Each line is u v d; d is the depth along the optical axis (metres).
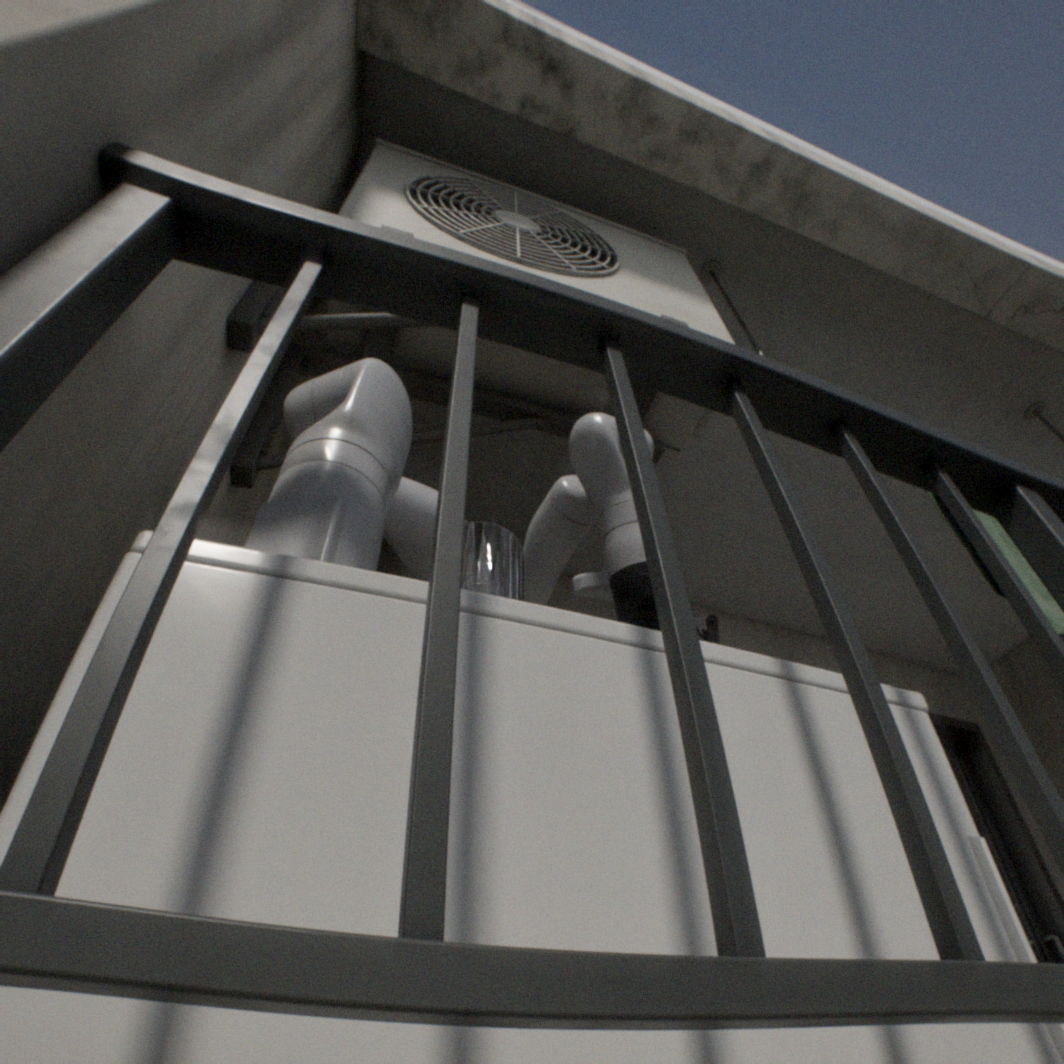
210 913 0.234
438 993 0.162
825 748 0.389
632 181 1.341
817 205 1.252
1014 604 0.437
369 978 0.159
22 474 0.341
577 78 1.092
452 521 0.277
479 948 0.172
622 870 0.299
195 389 0.609
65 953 0.140
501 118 1.248
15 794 0.234
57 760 0.170
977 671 0.351
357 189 0.988
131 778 0.253
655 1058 0.253
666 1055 0.255
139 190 0.360
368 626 0.335
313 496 0.430
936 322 1.583
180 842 0.246
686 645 0.276
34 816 0.160
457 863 0.277
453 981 0.165
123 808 0.245
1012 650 2.737
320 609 0.332
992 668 2.826
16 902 0.142
